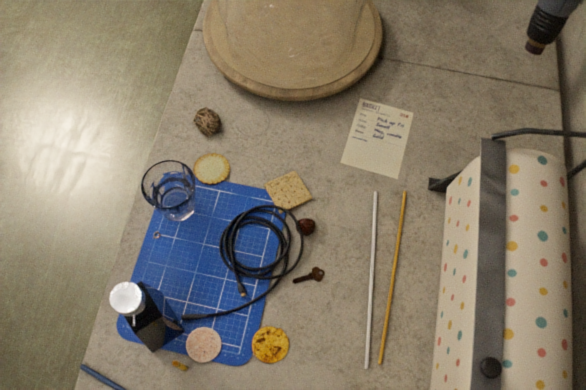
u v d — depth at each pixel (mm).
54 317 1655
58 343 1620
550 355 562
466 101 952
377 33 968
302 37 957
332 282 805
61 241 1765
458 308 666
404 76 973
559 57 1061
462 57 996
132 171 1882
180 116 928
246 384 740
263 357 753
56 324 1646
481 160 669
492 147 676
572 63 993
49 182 1859
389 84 964
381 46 1003
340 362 755
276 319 780
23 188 1847
